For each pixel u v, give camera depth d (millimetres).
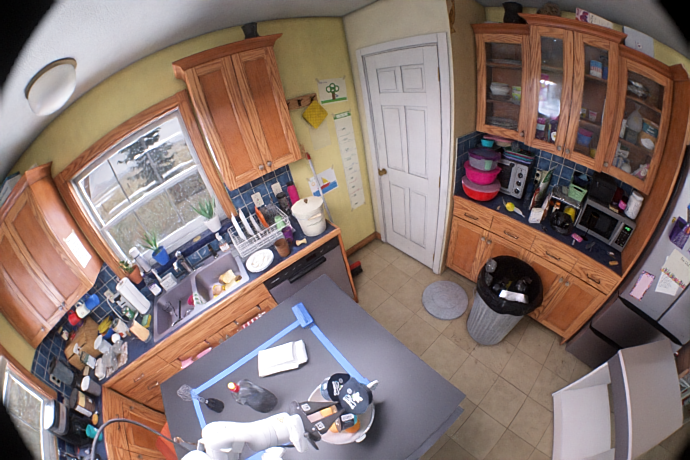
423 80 1209
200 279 1415
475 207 1508
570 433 686
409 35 1035
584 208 995
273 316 1086
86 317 851
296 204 1426
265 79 1006
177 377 818
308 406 480
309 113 1544
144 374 894
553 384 1100
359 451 572
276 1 730
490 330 1375
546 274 1253
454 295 1918
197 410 691
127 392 806
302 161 1741
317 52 1334
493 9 861
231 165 1132
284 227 1458
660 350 345
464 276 2108
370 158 2094
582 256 946
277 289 1407
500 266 1439
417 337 1733
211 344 1216
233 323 1267
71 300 604
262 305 1369
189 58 657
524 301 1132
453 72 1021
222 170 1102
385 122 1696
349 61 1527
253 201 1614
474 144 1517
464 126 1331
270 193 1679
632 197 684
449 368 1474
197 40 792
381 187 2217
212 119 934
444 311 1828
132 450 508
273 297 1511
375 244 2712
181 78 853
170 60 756
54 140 387
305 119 1553
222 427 292
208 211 1415
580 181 981
